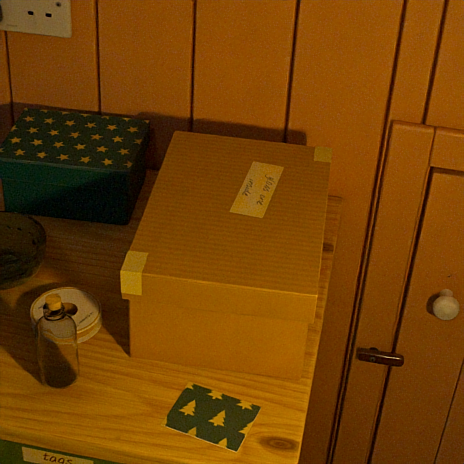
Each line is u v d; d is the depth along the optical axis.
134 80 1.158
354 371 1.352
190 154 1.036
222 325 0.891
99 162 1.075
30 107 1.210
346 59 1.089
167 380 0.911
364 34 1.066
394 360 1.306
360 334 1.309
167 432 0.857
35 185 1.095
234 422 0.870
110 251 1.074
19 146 1.095
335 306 1.308
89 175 1.073
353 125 1.137
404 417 1.389
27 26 1.130
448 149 1.115
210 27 1.098
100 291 1.015
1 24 1.135
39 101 1.202
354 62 1.089
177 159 1.026
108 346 0.946
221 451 0.842
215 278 0.861
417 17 1.042
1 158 1.073
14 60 1.173
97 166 1.068
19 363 0.918
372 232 1.223
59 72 1.171
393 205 1.176
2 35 1.157
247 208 0.956
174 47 1.121
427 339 1.293
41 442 0.856
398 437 1.416
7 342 0.941
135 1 1.096
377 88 1.103
